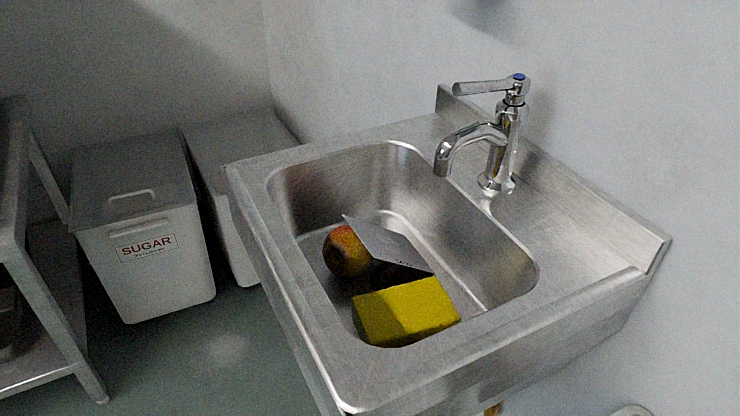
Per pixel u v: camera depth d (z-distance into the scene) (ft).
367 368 1.364
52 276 4.583
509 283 1.868
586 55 1.684
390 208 2.515
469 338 1.446
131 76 4.855
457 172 2.124
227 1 4.872
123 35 4.617
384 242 2.132
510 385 1.665
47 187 4.864
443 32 2.380
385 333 1.777
